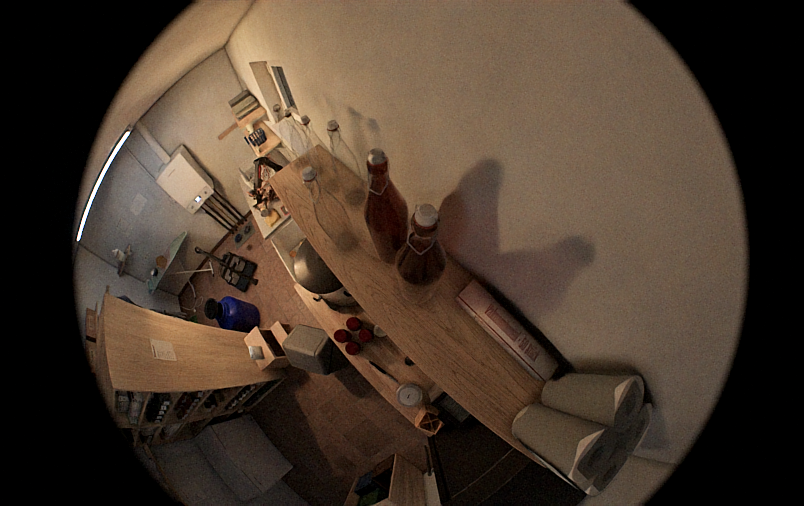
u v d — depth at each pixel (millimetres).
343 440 1681
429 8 107
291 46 294
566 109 119
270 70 730
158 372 435
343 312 1359
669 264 98
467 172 290
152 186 1016
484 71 148
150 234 1259
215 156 1664
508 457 478
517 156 204
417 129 296
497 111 178
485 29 103
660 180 77
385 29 161
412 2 107
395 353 1264
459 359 442
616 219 144
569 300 281
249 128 1416
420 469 1549
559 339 370
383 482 1325
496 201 286
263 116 1148
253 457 1084
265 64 694
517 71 124
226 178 2019
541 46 86
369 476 1403
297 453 1542
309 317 2214
